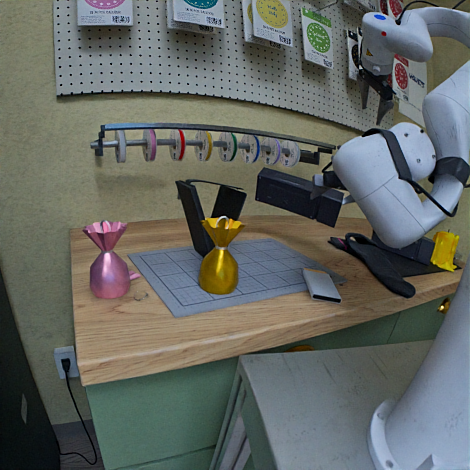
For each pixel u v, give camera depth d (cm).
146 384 37.9
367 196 24.5
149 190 76.9
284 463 19.8
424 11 16.8
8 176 66.3
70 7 44.2
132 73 57.4
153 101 63.9
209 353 34.4
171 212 81.5
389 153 21.4
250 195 83.4
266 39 47.7
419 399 15.1
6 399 61.3
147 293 42.3
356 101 68.1
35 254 79.0
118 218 79.2
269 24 45.2
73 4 43.9
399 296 40.7
